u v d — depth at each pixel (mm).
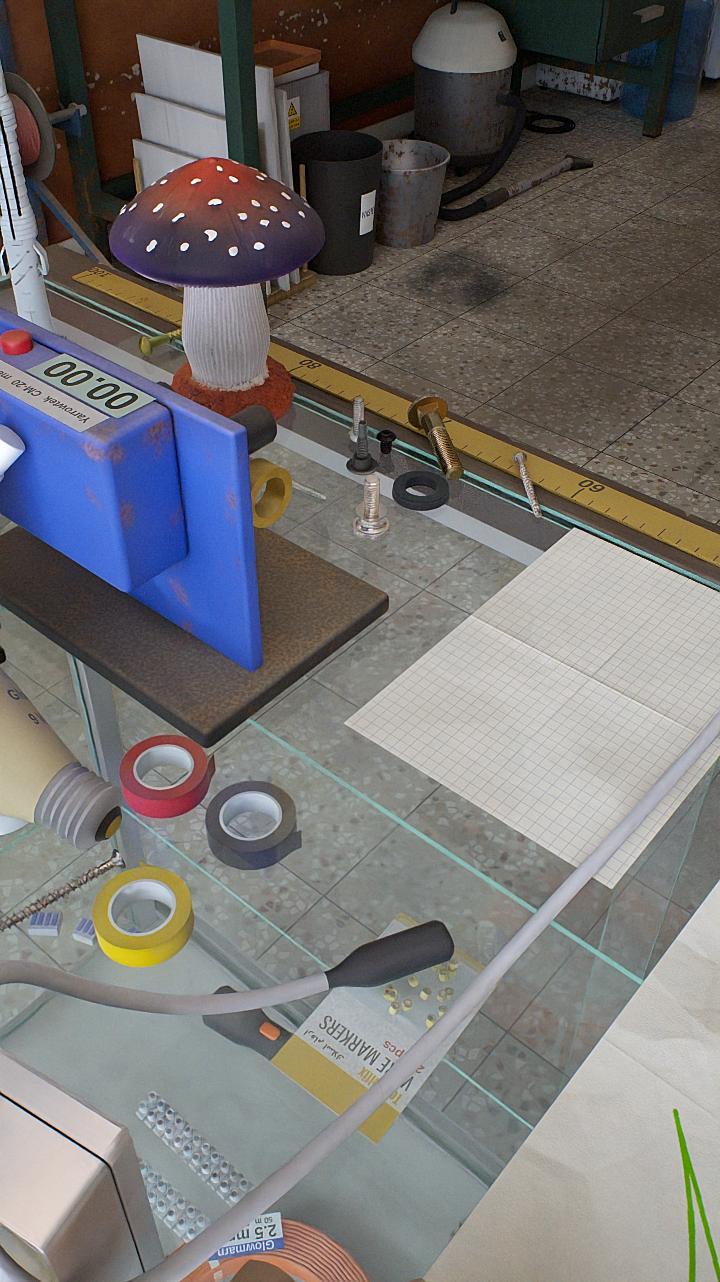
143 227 541
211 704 441
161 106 2639
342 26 3312
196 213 535
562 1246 306
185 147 2664
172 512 415
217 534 416
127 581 414
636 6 3297
